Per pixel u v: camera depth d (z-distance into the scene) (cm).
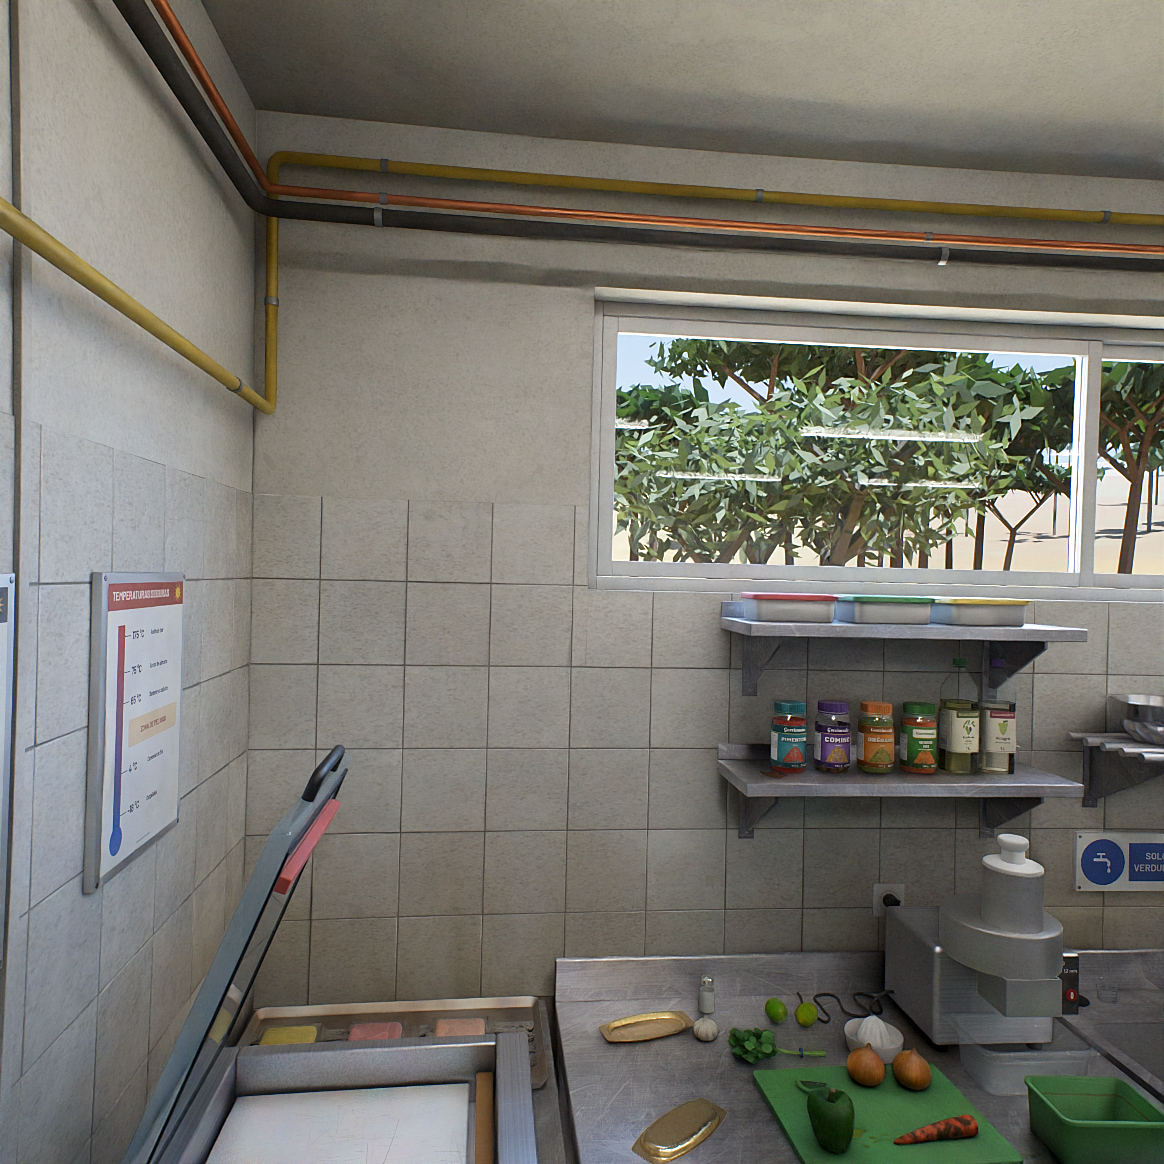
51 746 112.0
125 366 132.0
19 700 102.7
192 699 164.0
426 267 206.4
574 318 210.7
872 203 213.4
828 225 217.8
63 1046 118.7
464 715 208.5
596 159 210.8
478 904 209.5
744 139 208.2
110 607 124.0
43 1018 112.9
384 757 206.5
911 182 220.2
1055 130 203.1
